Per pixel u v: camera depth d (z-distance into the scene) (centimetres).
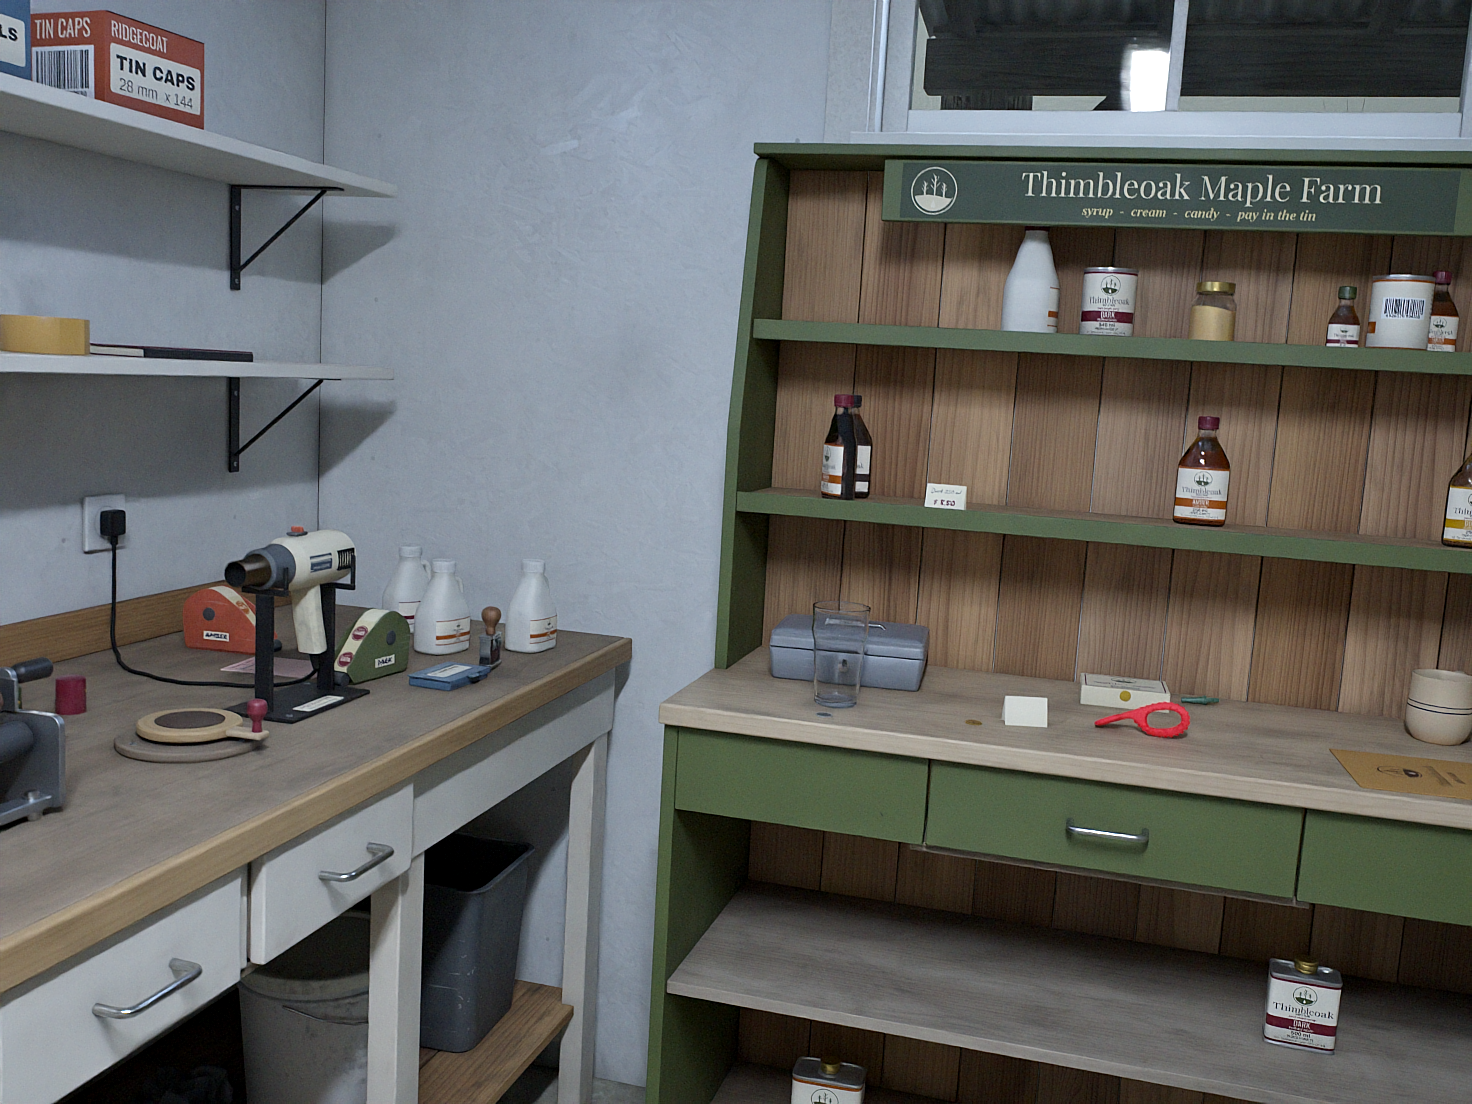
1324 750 193.0
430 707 188.1
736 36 234.1
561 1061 249.0
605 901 259.7
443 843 247.8
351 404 262.4
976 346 210.1
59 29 179.1
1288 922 224.4
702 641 248.4
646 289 243.6
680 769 200.7
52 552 201.1
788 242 234.1
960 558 232.2
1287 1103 183.2
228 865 134.9
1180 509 213.3
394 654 205.0
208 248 228.6
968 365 228.2
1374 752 193.6
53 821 135.9
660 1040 206.5
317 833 151.8
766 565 242.3
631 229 243.1
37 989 112.8
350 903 160.0
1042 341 207.3
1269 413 216.3
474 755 192.5
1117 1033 197.6
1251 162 199.8
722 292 239.9
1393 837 174.9
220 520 238.2
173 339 222.3
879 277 230.5
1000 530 208.3
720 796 199.5
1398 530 213.1
